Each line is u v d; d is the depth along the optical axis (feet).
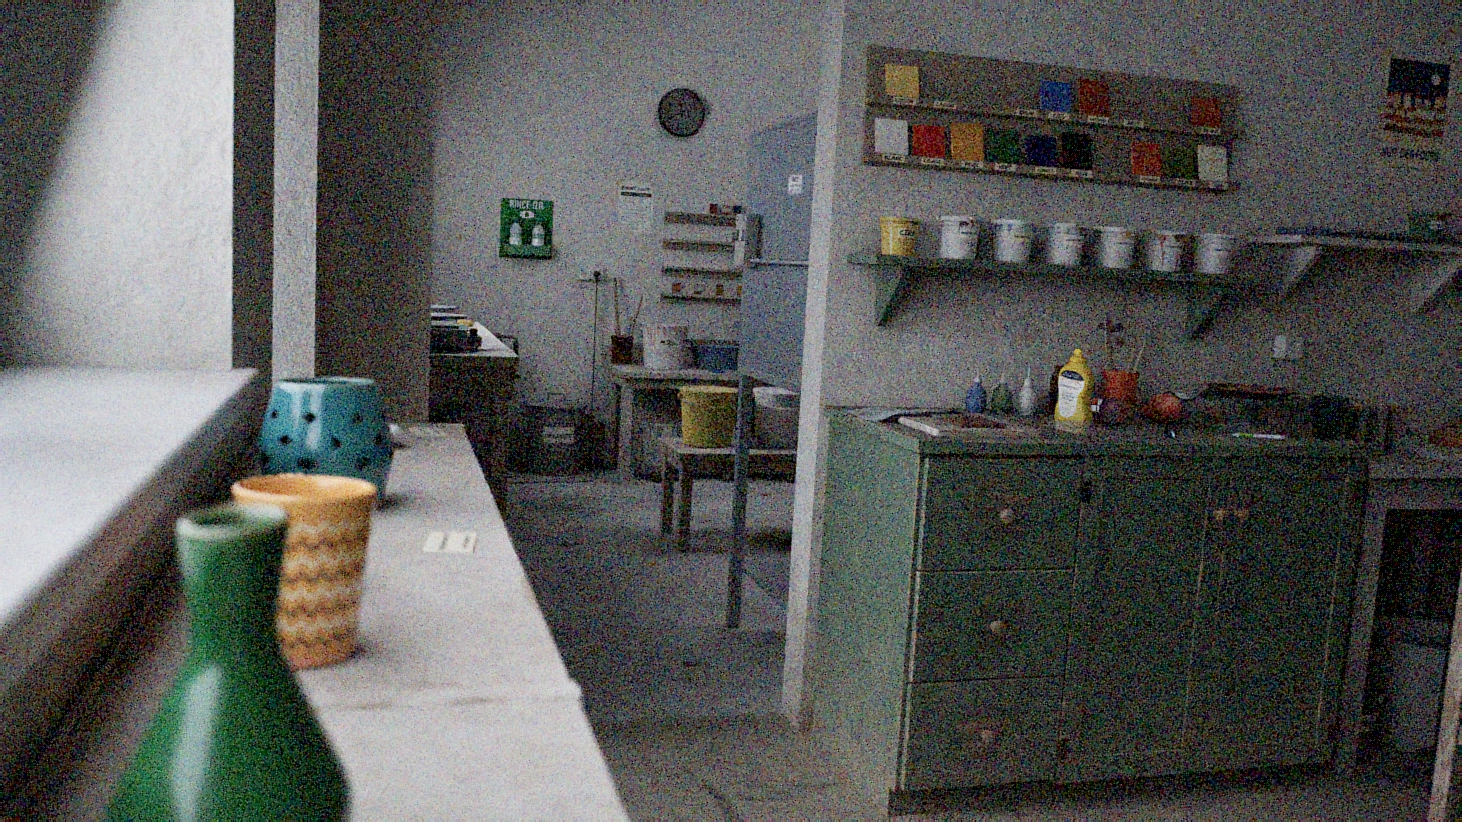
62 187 3.664
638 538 17.831
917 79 10.149
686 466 17.044
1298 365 11.709
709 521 19.250
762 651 12.932
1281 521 9.571
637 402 23.798
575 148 22.824
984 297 10.697
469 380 13.545
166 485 2.261
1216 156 11.039
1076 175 10.560
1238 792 9.936
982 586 8.886
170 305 3.790
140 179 3.720
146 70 3.685
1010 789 9.421
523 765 1.707
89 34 3.630
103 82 3.657
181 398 3.131
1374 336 11.913
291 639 2.018
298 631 2.017
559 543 17.262
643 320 23.615
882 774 9.203
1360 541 10.030
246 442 4.330
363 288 9.259
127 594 2.331
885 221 9.951
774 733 10.683
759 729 10.757
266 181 4.863
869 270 10.368
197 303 3.811
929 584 8.764
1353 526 9.749
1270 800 9.811
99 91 3.657
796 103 23.880
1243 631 9.611
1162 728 9.520
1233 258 11.348
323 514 1.992
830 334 10.347
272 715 1.200
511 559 2.845
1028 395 10.397
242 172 4.053
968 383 10.765
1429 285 11.734
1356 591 10.073
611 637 13.131
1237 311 11.437
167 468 2.274
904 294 10.485
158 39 3.682
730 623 13.675
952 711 8.956
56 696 1.826
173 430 2.617
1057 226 10.299
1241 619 9.590
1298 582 9.696
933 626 8.819
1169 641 9.428
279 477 2.159
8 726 1.589
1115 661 9.315
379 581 2.599
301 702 1.239
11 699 1.601
